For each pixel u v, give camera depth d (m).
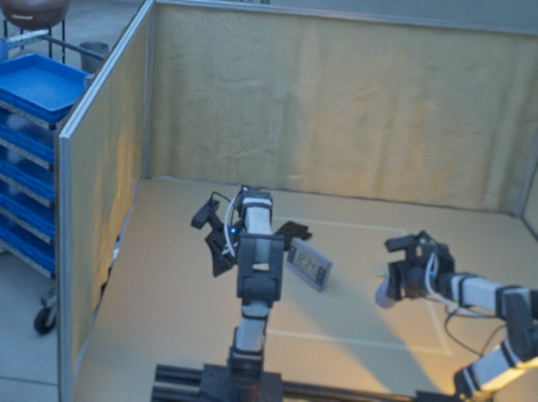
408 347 1.773
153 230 2.214
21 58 3.180
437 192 2.457
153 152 2.524
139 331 1.769
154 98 2.447
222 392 1.537
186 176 2.543
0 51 3.100
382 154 2.426
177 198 2.414
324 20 2.270
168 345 1.728
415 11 2.397
